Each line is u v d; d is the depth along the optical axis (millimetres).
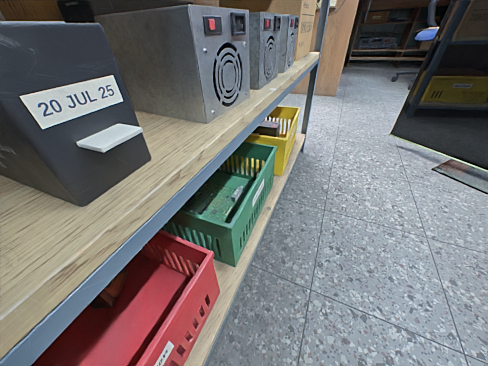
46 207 128
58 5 328
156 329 359
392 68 2735
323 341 416
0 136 108
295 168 923
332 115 1434
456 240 591
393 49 2676
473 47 710
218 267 452
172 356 278
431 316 443
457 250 566
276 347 412
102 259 113
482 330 420
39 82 95
